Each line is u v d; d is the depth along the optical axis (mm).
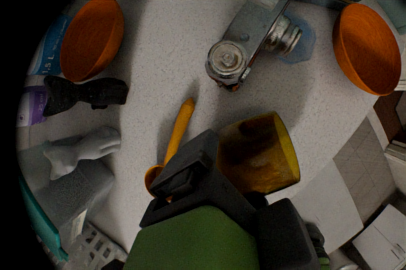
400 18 110
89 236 218
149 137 184
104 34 134
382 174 1256
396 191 1355
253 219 71
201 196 55
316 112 181
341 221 433
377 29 115
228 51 90
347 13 112
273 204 71
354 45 148
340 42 112
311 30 152
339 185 389
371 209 1389
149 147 188
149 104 173
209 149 89
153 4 136
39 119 139
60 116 167
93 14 102
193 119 180
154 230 51
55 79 63
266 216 68
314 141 191
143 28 145
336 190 394
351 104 178
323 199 400
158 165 163
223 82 109
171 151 163
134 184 202
